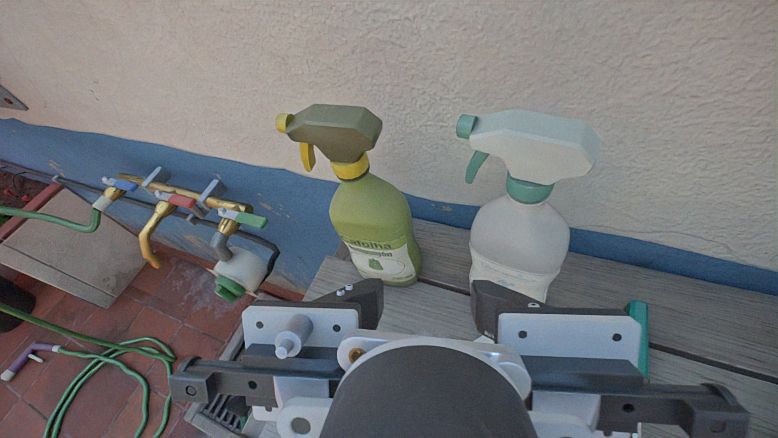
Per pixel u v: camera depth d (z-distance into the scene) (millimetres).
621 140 292
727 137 257
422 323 415
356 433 65
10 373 1441
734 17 202
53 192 1303
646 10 215
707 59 224
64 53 534
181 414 1226
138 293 1593
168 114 561
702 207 314
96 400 1323
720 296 366
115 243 1542
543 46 256
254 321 125
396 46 303
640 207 341
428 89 327
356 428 67
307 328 117
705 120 254
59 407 1325
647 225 356
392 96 351
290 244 847
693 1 204
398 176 456
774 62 212
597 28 233
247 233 888
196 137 588
